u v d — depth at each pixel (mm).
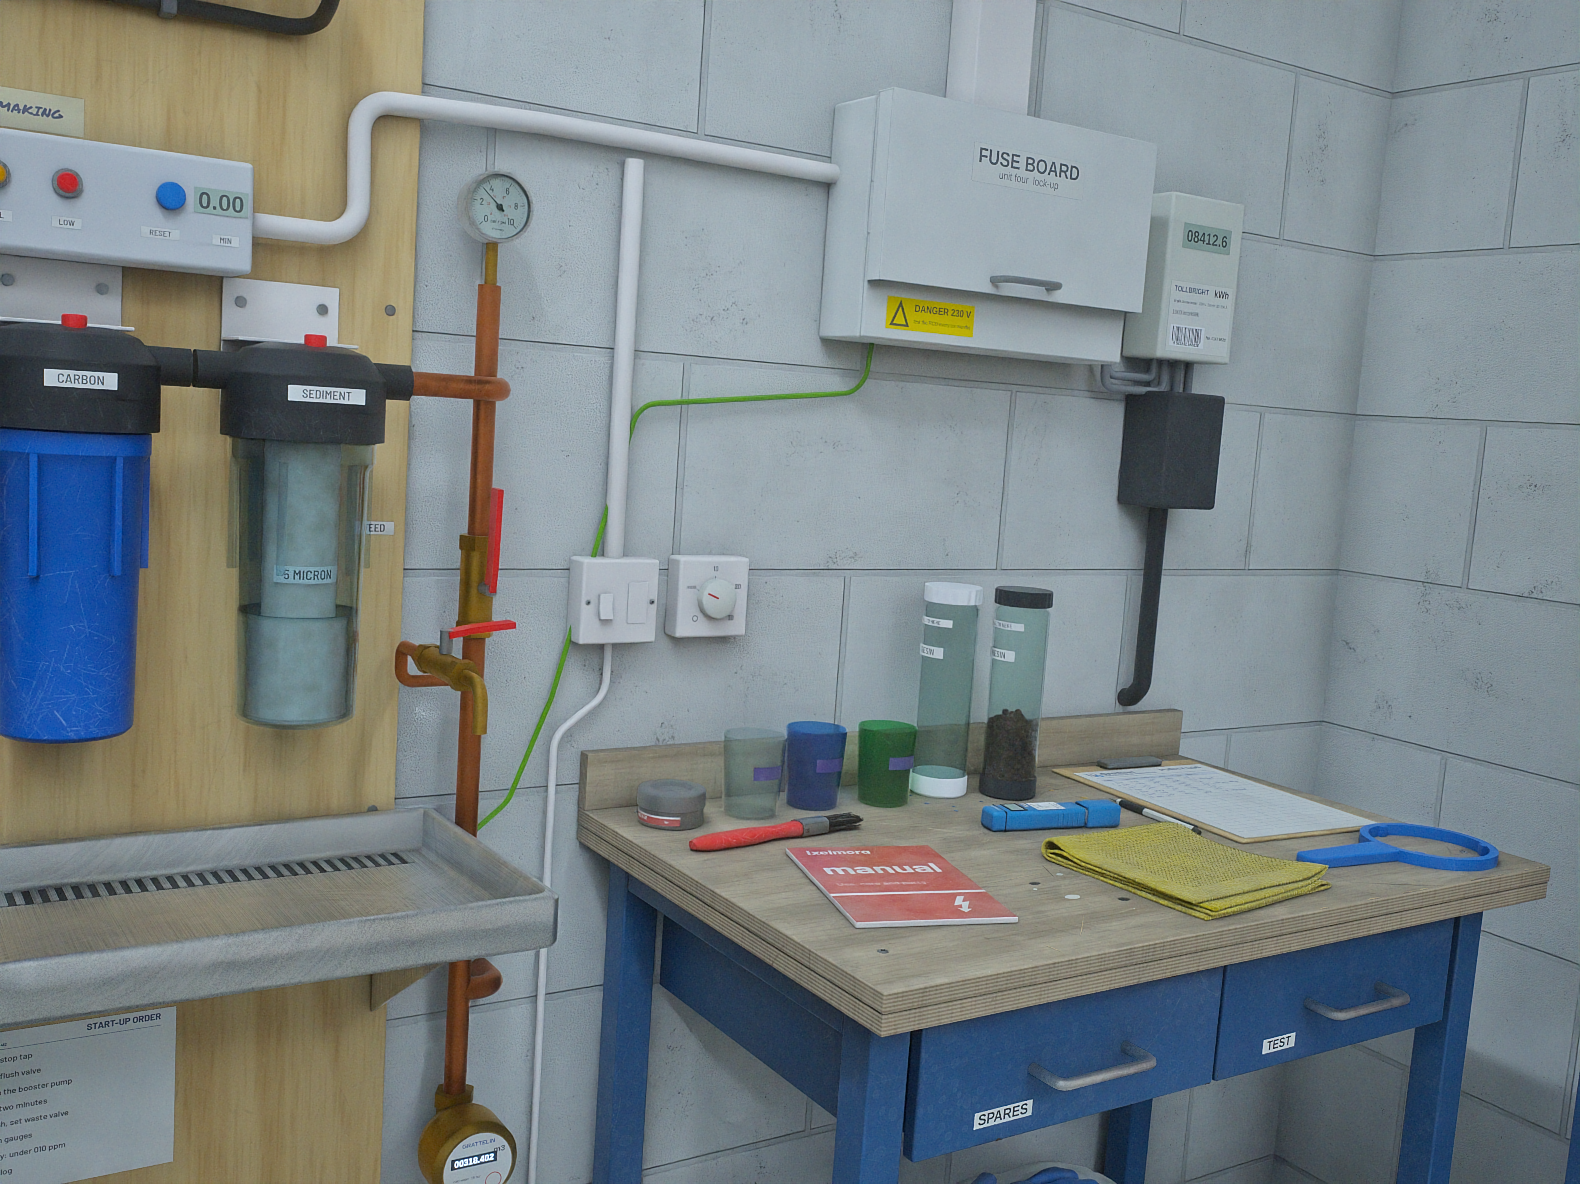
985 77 1655
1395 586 2104
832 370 1661
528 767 1527
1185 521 1996
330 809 1403
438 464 1433
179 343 1277
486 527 1403
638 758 1571
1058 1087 1247
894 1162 1207
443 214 1402
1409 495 2085
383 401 1255
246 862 1351
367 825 1409
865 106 1565
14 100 1187
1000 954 1208
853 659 1730
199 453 1298
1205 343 1876
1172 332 1843
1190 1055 1387
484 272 1431
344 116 1325
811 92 1598
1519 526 1950
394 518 1398
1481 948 1999
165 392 1276
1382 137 2105
